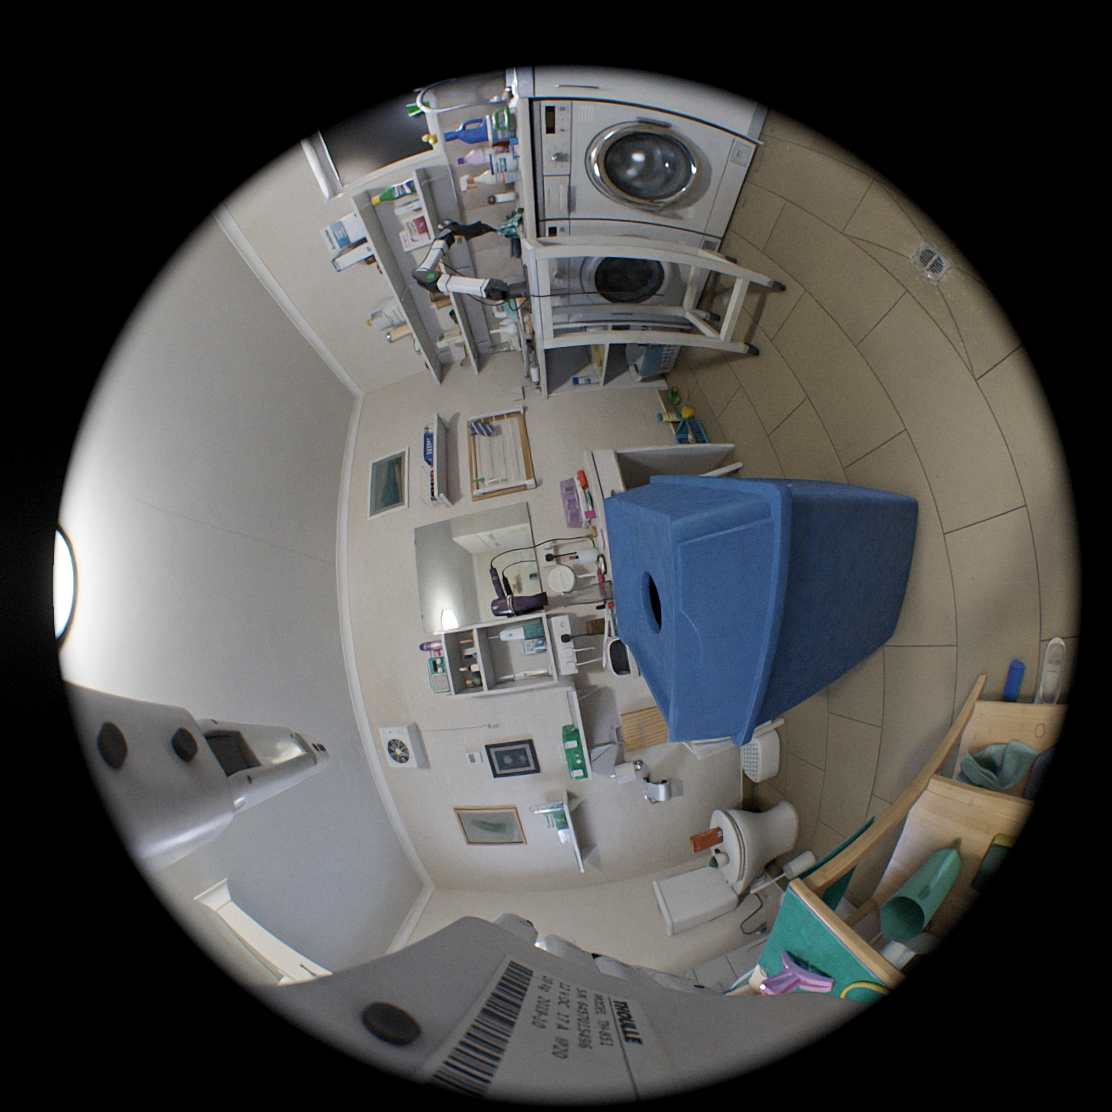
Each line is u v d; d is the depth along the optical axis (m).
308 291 0.654
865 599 0.441
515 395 1.691
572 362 1.742
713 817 1.130
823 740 0.855
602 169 0.287
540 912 1.096
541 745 1.453
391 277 0.795
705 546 0.358
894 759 0.454
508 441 1.611
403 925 0.799
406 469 1.628
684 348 1.346
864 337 0.342
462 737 1.451
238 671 0.658
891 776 0.444
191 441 0.381
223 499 0.630
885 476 0.490
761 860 0.847
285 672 0.944
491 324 1.511
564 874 1.328
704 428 1.476
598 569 1.351
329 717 1.169
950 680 0.293
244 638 0.730
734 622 0.396
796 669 0.462
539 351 1.293
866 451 0.535
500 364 1.761
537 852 1.353
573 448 1.665
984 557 0.185
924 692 0.388
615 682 1.501
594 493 1.169
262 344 0.608
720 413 1.276
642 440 1.679
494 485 1.631
